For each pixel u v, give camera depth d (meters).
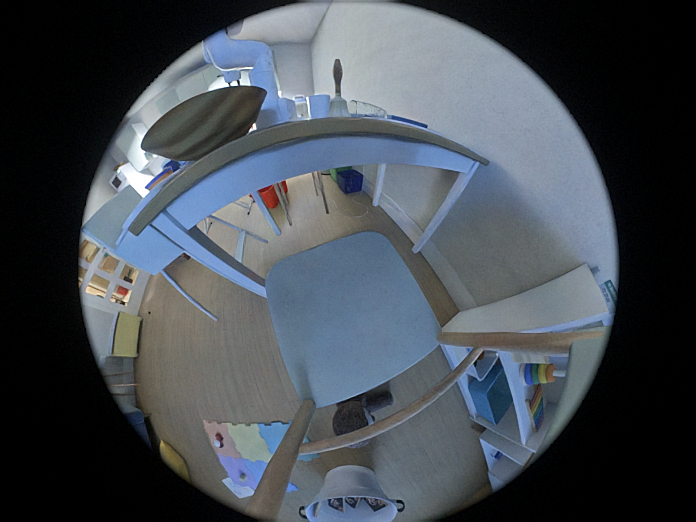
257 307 0.674
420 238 0.768
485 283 0.457
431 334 0.230
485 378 0.318
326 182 1.443
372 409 0.367
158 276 0.720
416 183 0.671
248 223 1.079
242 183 0.148
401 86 0.285
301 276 0.300
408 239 0.952
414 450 0.233
